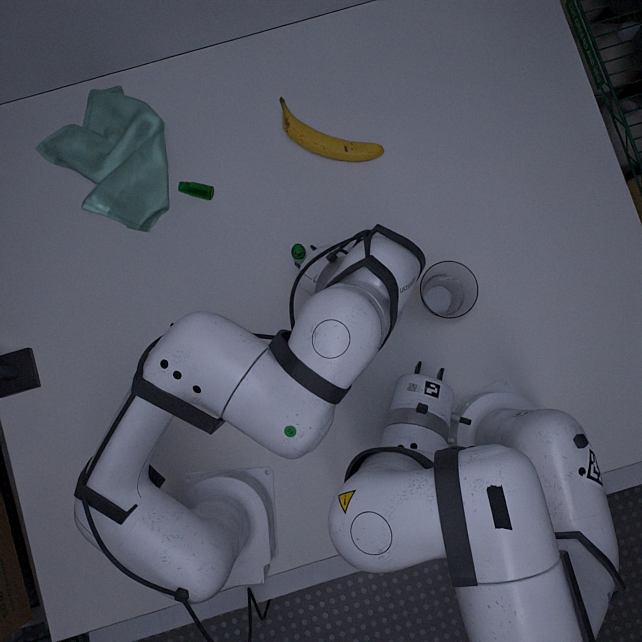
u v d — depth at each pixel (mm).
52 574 830
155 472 630
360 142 879
